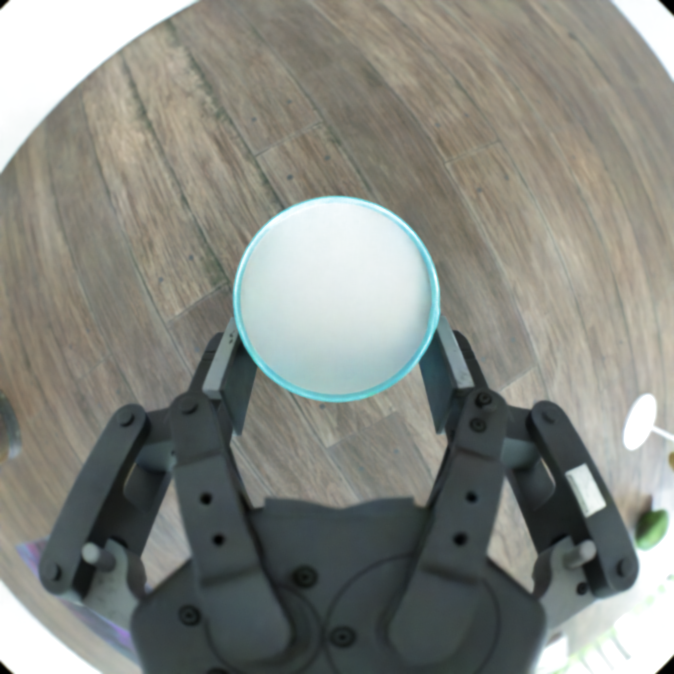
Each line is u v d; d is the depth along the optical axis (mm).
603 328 207
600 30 157
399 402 214
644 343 209
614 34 155
